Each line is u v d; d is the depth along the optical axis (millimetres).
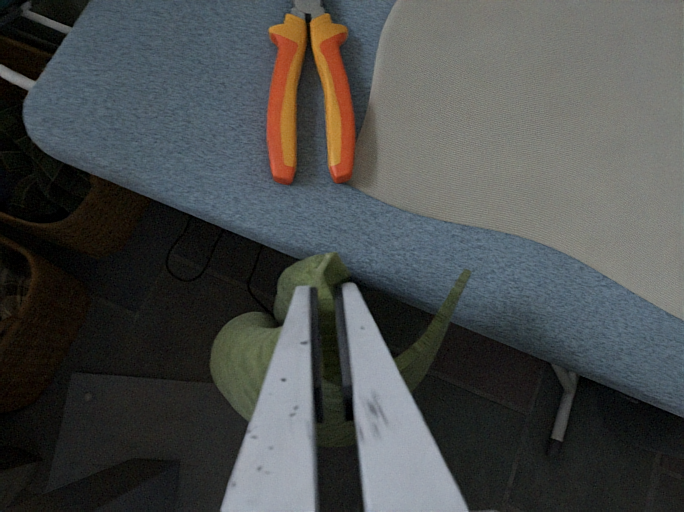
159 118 309
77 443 1050
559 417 1123
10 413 1068
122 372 1106
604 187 317
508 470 1105
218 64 322
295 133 302
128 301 1146
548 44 343
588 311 295
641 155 325
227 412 1086
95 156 301
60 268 1079
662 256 307
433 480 79
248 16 333
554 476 1109
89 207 945
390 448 84
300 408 92
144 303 1150
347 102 305
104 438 1056
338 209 302
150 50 321
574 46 344
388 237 299
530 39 343
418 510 75
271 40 326
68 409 1066
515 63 337
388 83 326
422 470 80
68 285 1018
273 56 326
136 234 1189
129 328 1132
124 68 317
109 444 1054
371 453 83
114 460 1047
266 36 330
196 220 1208
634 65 343
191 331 1139
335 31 318
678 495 1117
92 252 1119
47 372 1049
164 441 1063
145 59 319
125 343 1122
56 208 1062
